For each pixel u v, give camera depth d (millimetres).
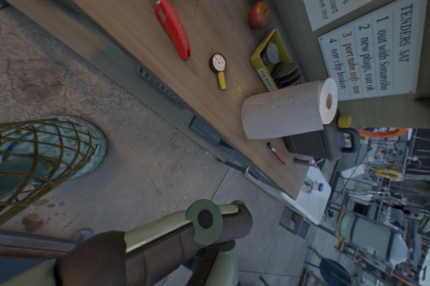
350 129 450
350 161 3999
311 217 1606
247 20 452
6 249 759
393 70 494
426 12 367
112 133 965
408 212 4320
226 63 399
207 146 1226
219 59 388
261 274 2245
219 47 405
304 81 698
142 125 1063
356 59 524
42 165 631
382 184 5974
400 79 504
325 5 454
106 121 940
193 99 377
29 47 730
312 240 3380
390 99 583
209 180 1470
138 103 1033
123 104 982
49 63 774
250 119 453
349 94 649
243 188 1783
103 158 913
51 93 789
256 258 2117
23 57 723
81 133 746
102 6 257
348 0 419
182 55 331
